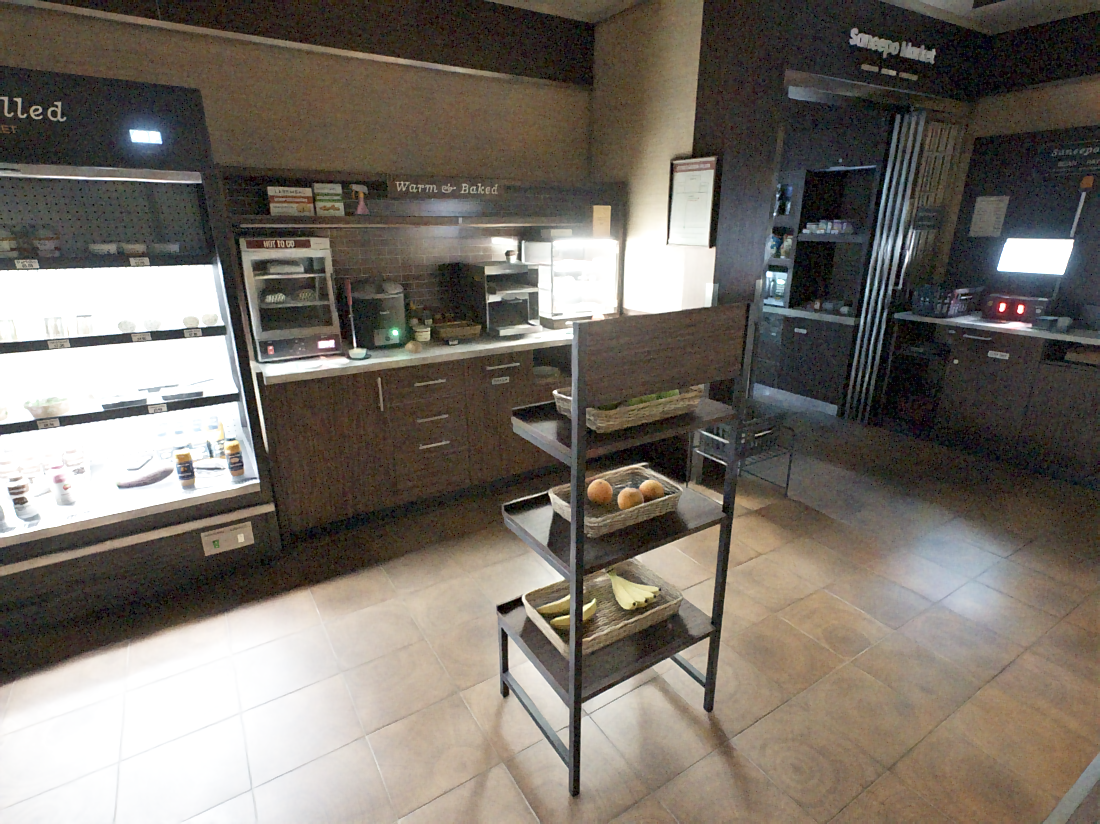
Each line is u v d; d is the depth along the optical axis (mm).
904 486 3586
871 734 1881
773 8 2928
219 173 2514
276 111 2905
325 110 3017
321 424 2790
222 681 2088
